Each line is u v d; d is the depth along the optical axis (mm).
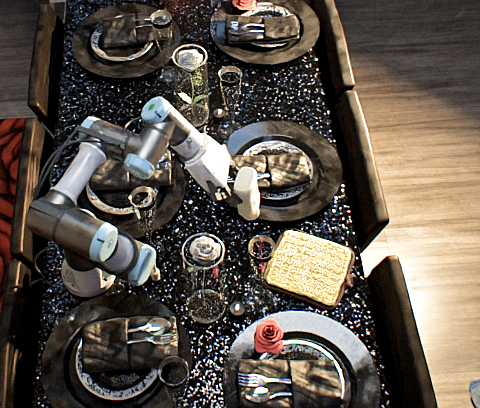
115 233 1617
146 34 2510
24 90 3483
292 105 2335
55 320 1920
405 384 1762
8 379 1797
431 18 3642
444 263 2810
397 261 1928
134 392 1773
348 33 3607
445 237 2879
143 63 2471
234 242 2037
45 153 2299
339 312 1894
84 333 1842
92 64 2469
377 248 2865
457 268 2794
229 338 1866
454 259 2818
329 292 1918
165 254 2026
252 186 1848
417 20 3638
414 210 2962
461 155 3118
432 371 2556
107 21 2549
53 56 2550
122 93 2404
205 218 2091
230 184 2111
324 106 2324
